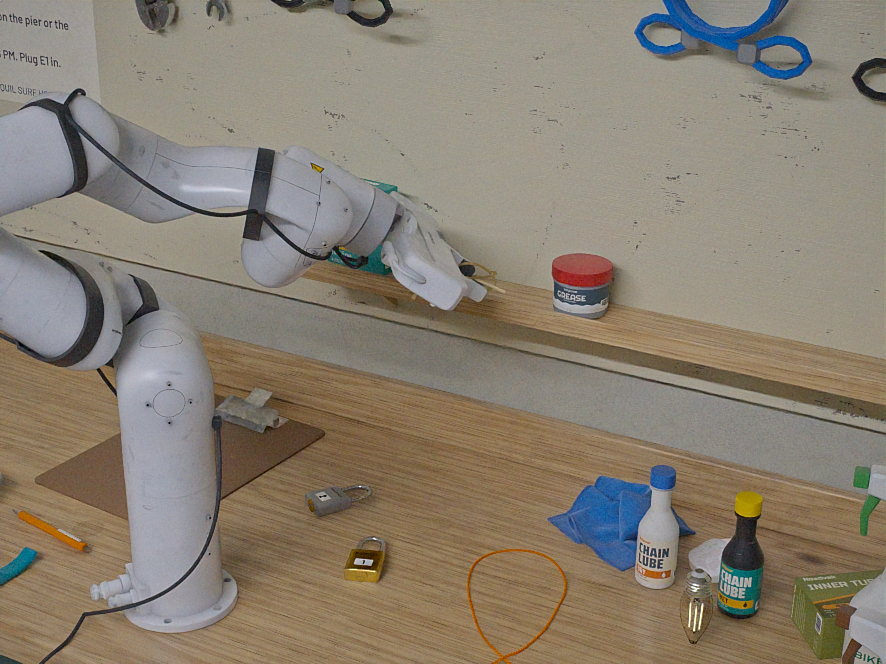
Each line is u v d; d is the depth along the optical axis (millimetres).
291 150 1557
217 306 2093
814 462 1724
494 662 1509
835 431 1697
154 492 1506
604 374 1821
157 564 1542
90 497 1810
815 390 1669
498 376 1900
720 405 1758
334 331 2005
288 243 1457
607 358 1787
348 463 1903
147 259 2099
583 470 1860
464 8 1714
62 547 1710
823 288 1622
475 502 1814
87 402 2058
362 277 1810
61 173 1325
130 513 1541
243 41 1884
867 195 1561
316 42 1830
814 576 1574
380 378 1976
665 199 1676
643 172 1678
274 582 1648
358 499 1802
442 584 1647
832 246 1600
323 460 1910
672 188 1667
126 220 2092
